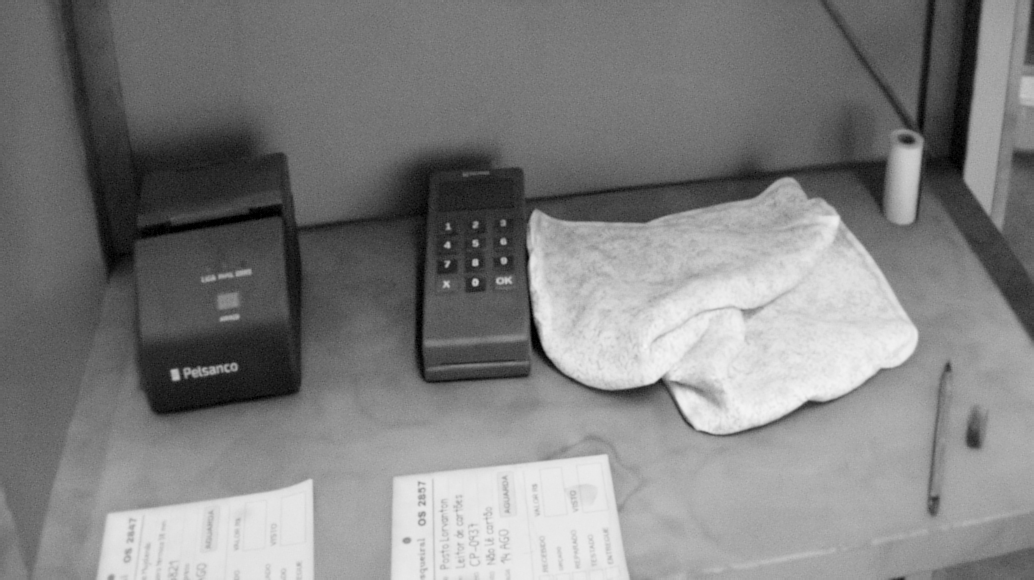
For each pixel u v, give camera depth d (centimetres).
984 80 104.6
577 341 83.4
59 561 73.0
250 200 84.0
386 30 96.3
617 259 93.1
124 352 89.6
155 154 98.3
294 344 82.6
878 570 72.6
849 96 103.8
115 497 77.5
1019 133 299.1
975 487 74.3
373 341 89.2
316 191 101.7
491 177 95.2
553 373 85.5
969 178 109.0
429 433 81.2
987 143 107.5
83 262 101.7
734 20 99.4
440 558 72.5
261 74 96.5
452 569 71.8
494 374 84.6
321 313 92.2
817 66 102.2
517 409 82.7
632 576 70.7
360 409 83.4
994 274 91.9
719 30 99.7
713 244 91.8
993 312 88.2
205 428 82.5
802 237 92.1
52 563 72.9
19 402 107.0
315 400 84.4
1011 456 76.2
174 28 93.8
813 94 103.3
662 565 71.3
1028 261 263.6
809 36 100.8
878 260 94.1
